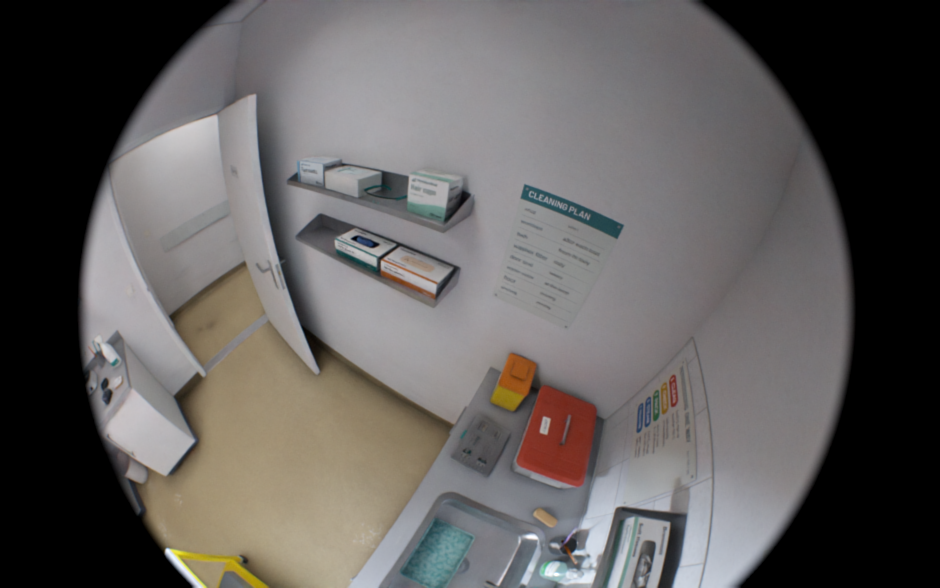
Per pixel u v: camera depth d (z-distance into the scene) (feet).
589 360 3.029
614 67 1.243
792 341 0.774
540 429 2.839
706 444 1.286
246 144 2.453
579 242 2.302
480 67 1.690
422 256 3.183
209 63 1.755
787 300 0.893
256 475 3.923
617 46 1.104
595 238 2.204
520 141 2.005
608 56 1.201
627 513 1.274
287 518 3.503
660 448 1.845
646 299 2.267
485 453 2.843
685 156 1.389
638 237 1.999
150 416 2.282
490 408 3.406
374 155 2.708
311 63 2.117
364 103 2.317
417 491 2.454
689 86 1.009
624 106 1.420
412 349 4.659
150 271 4.402
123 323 2.258
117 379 1.588
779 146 0.740
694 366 1.929
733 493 0.768
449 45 1.622
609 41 1.104
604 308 2.561
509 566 2.240
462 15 1.366
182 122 2.116
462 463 2.717
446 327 3.877
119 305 2.092
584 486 2.683
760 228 1.252
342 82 2.211
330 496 4.198
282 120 2.907
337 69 2.104
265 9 1.417
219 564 1.859
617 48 1.116
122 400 1.567
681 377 2.069
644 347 2.555
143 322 2.872
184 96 1.771
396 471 4.989
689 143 1.307
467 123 2.089
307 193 3.613
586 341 2.898
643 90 1.253
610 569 0.944
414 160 2.553
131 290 2.382
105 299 1.651
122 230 1.778
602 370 3.017
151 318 3.104
